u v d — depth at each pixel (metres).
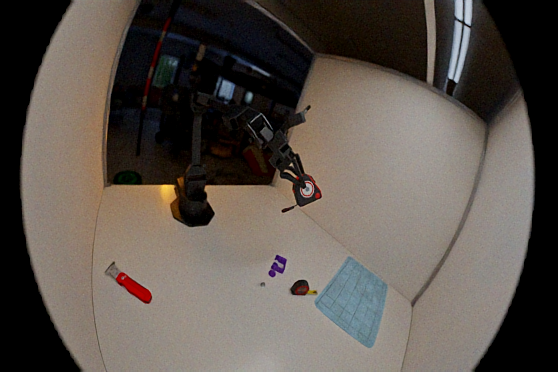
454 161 0.489
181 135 2.925
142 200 0.591
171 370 0.175
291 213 1.066
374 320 0.478
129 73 4.698
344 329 0.433
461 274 0.275
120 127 2.941
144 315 0.251
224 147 4.070
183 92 2.839
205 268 0.492
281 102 6.068
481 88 0.759
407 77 0.632
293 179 0.446
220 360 0.258
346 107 0.932
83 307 0.098
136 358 0.142
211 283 0.454
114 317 0.182
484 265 0.152
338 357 0.333
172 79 6.487
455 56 0.846
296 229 0.925
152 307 0.285
